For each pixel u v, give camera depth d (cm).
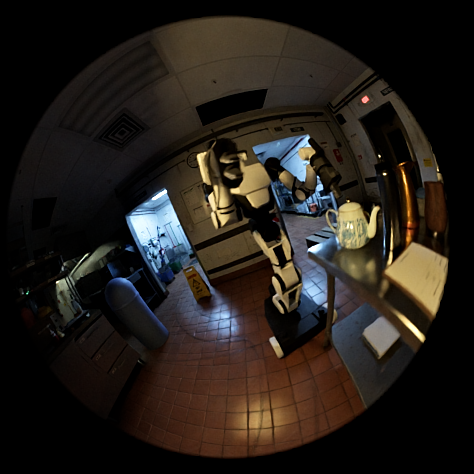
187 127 152.3
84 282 199.4
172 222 517.9
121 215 226.2
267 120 166.9
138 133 112.3
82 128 41.5
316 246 48.1
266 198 69.6
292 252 223.9
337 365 37.0
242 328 118.8
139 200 217.7
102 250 249.4
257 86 94.6
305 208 413.6
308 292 123.9
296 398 29.7
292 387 39.9
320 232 203.1
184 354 101.3
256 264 232.0
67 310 206.6
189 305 202.1
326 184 39.7
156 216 509.3
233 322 132.7
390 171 12.3
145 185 210.9
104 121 57.8
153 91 60.9
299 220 406.4
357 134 114.7
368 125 127.7
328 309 48.8
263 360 73.2
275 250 78.1
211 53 33.1
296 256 211.3
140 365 84.0
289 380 46.5
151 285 245.4
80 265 274.5
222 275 240.8
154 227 470.4
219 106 127.2
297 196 68.1
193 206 215.2
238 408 34.8
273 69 59.7
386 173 13.6
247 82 85.6
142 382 58.7
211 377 68.7
